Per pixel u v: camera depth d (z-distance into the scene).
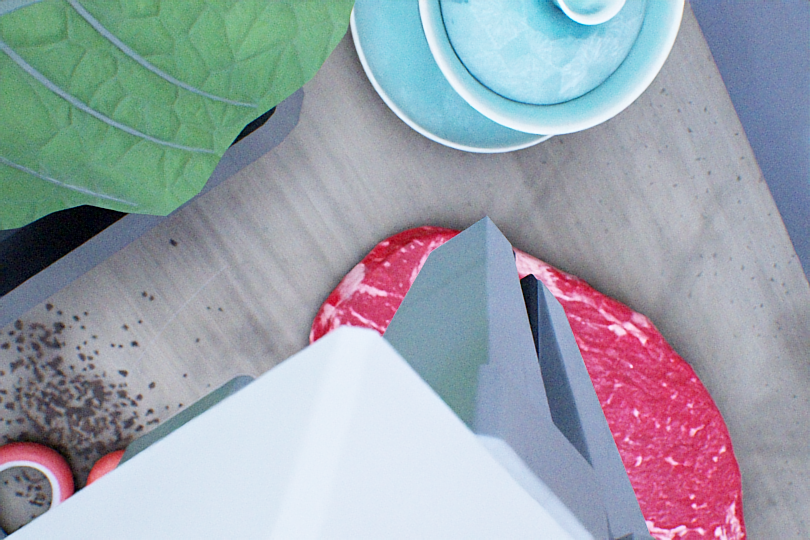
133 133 0.147
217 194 0.334
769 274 0.411
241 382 0.061
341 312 0.343
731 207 0.397
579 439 0.098
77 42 0.139
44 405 0.334
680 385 0.393
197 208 0.333
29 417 0.334
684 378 0.393
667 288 0.398
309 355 0.051
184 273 0.337
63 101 0.141
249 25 0.149
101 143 0.146
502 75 0.274
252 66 0.152
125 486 0.056
